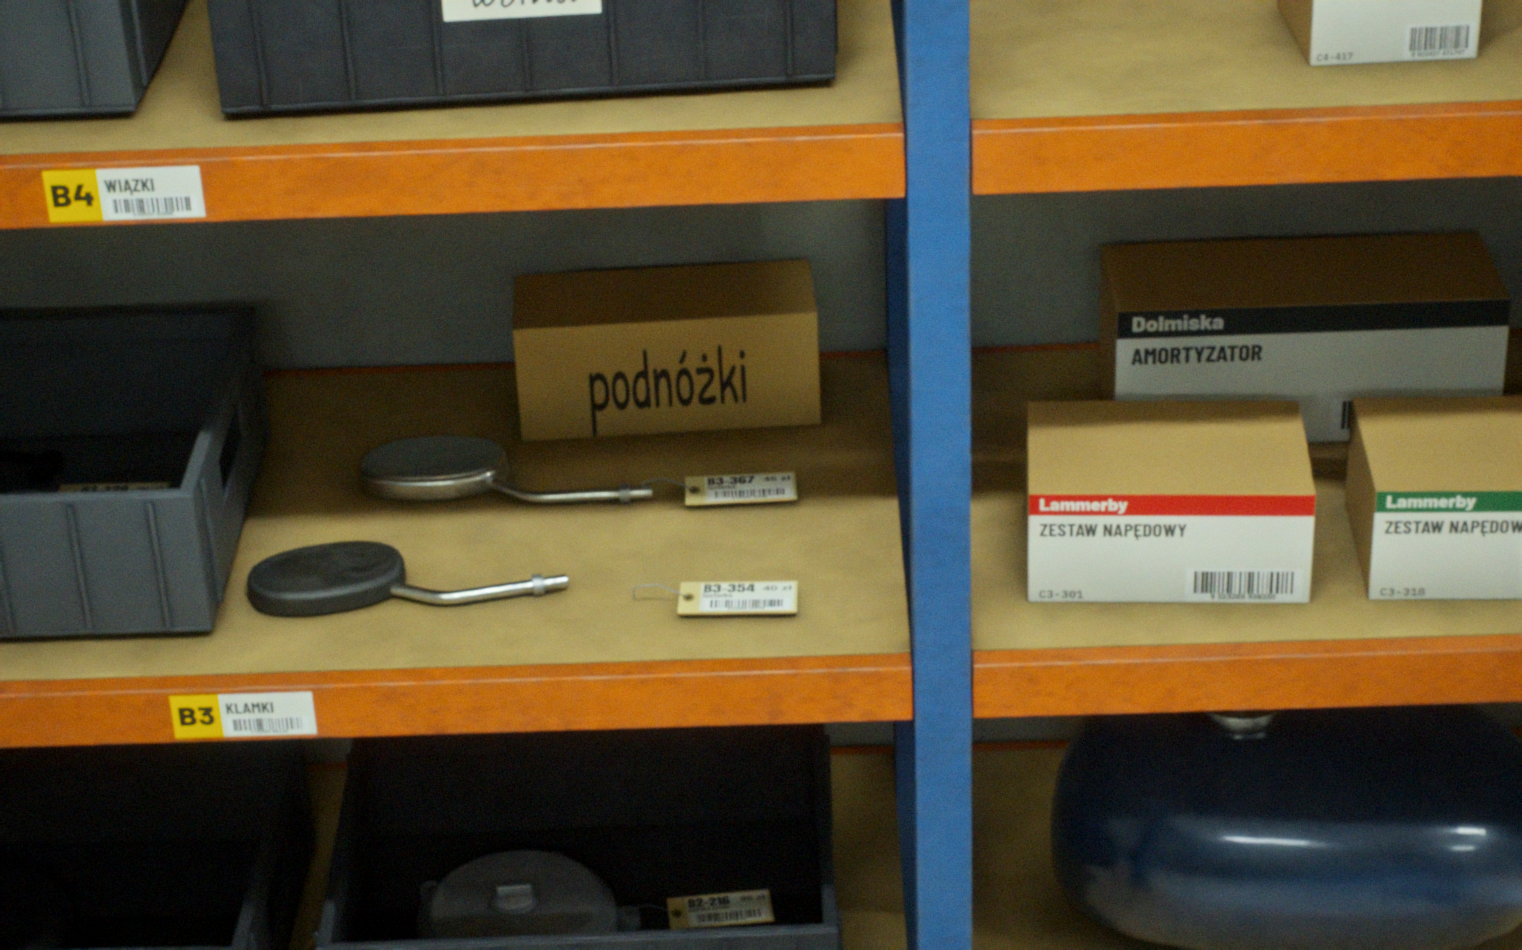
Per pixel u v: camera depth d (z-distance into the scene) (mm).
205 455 2150
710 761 2563
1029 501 2114
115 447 2393
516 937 2293
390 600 2194
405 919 2494
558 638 2138
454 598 2173
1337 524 2231
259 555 2259
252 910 2337
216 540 2178
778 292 2388
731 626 2143
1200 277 2333
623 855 2559
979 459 2341
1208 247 2380
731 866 2539
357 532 2283
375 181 1911
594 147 1899
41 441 2408
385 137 1922
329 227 2493
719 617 2154
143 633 2168
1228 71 1959
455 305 2527
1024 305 2523
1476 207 2475
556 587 2188
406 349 2548
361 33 1924
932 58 1866
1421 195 2471
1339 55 1956
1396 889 2316
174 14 2091
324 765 2718
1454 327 2292
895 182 1909
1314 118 1886
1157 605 2143
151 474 2352
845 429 2393
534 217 2487
